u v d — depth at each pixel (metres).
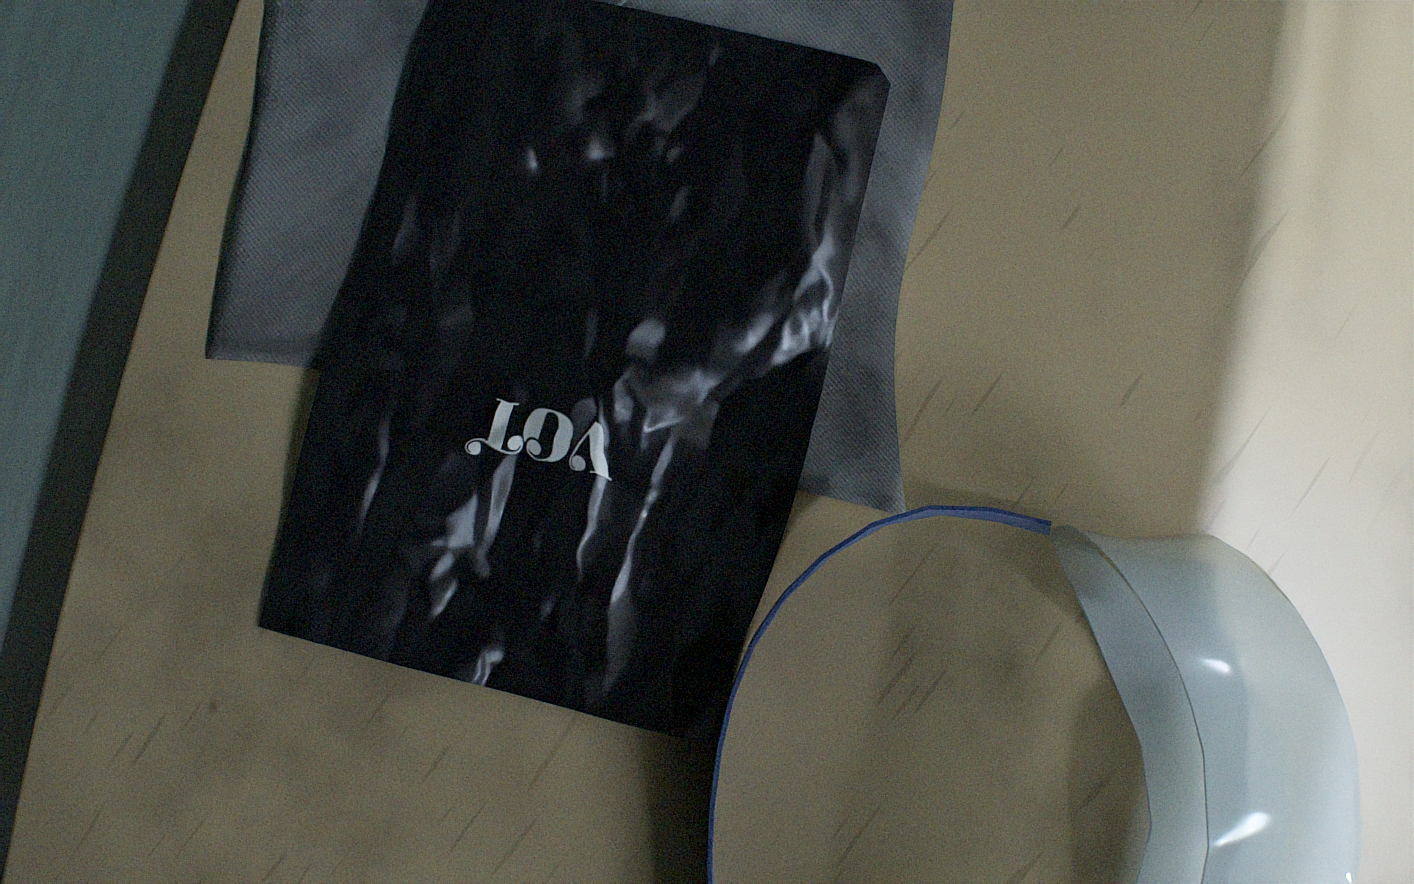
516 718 0.442
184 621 0.445
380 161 0.461
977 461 0.450
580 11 0.462
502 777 0.439
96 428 0.506
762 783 0.439
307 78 0.465
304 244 0.458
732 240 0.451
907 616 0.445
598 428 0.443
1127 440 0.451
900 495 0.448
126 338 0.514
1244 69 0.465
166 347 0.455
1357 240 0.459
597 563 0.444
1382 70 0.466
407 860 0.436
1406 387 0.453
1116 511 0.448
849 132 0.455
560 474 0.443
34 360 0.450
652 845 0.437
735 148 0.453
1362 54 0.466
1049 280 0.457
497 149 0.453
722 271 0.450
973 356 0.454
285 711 0.442
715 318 0.449
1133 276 0.457
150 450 0.451
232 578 0.447
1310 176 0.461
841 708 0.442
